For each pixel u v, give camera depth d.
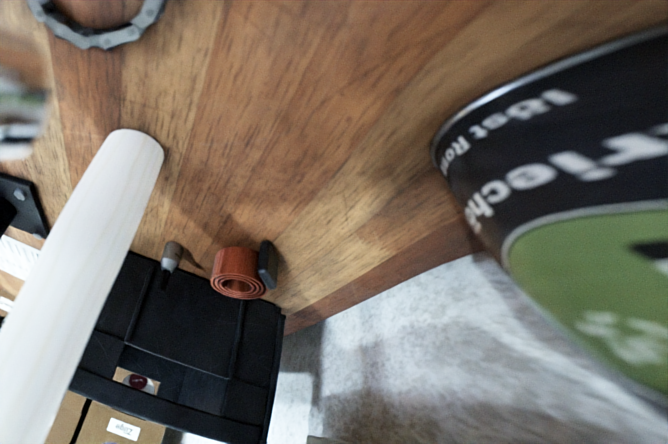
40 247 0.379
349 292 0.212
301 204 0.160
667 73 0.061
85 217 0.126
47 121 0.181
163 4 0.101
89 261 0.116
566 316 0.057
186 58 0.118
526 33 0.070
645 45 0.066
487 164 0.073
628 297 0.052
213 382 0.351
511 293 0.129
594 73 0.067
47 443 0.583
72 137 0.186
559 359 0.114
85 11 0.114
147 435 0.595
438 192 0.114
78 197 0.135
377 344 0.202
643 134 0.057
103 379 0.217
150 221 0.235
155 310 0.256
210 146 0.153
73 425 0.611
